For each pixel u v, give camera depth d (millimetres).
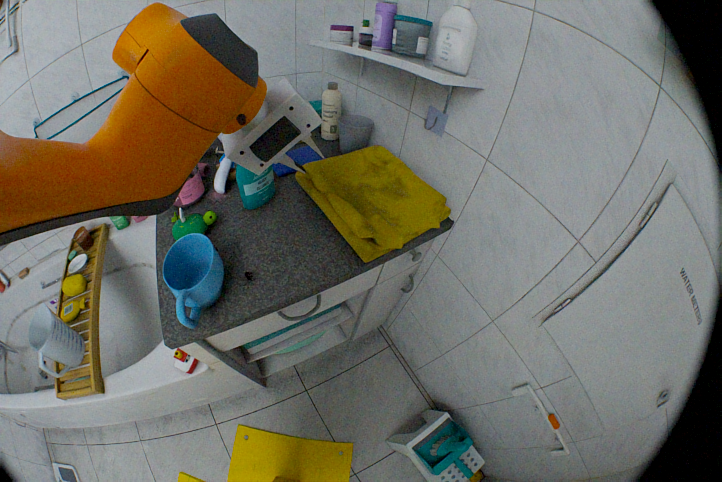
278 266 466
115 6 324
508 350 486
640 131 114
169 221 536
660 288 105
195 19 110
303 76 852
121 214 148
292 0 604
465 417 700
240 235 515
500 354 514
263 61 739
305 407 905
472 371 633
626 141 147
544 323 364
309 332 816
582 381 255
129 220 860
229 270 454
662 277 102
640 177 138
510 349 479
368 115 736
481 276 536
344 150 732
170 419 777
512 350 473
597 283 241
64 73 354
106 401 406
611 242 215
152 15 116
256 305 409
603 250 233
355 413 890
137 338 909
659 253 111
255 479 645
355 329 966
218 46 118
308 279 449
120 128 122
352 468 712
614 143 171
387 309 943
